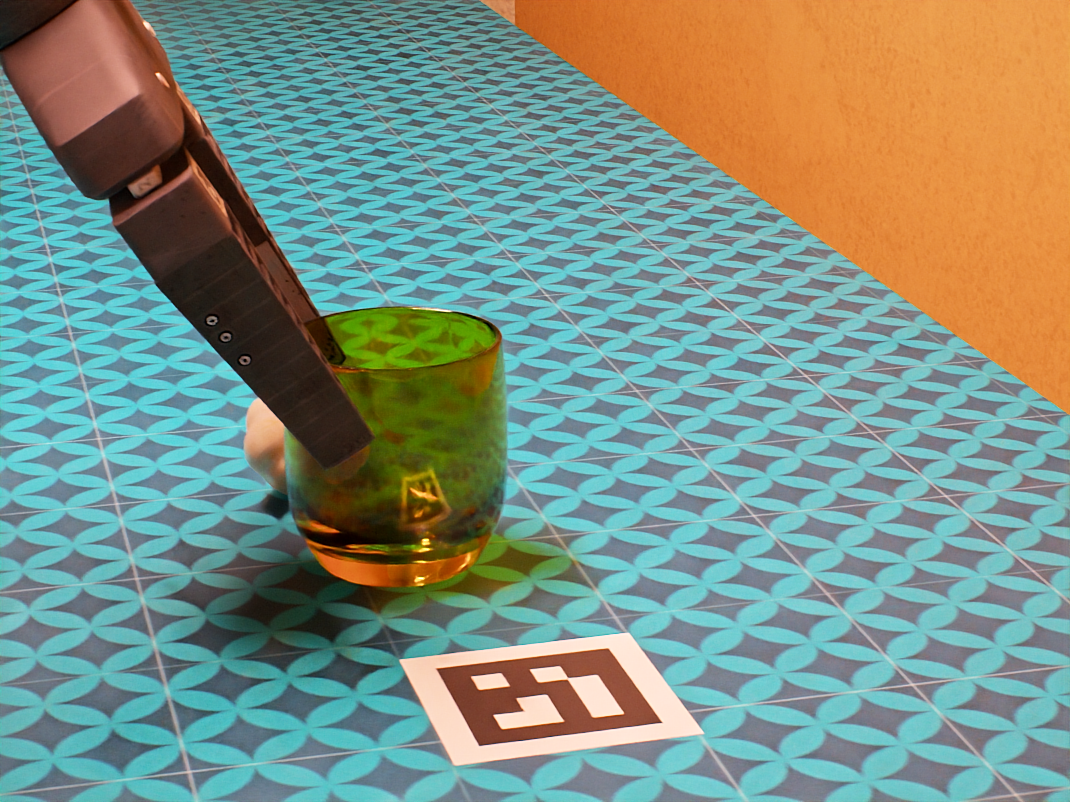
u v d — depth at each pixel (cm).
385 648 82.9
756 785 73.4
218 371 111.5
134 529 93.3
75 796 73.1
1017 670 80.8
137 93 75.8
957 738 76.2
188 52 184.4
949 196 142.4
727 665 81.4
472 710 78.3
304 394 81.7
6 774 74.5
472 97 168.1
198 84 173.1
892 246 150.7
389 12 200.1
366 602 86.6
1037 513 94.1
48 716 78.2
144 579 88.7
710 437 102.6
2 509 95.4
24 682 80.6
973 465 99.1
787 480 97.7
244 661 82.0
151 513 94.9
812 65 160.0
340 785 73.6
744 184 173.9
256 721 77.8
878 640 83.2
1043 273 132.3
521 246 131.4
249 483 97.9
